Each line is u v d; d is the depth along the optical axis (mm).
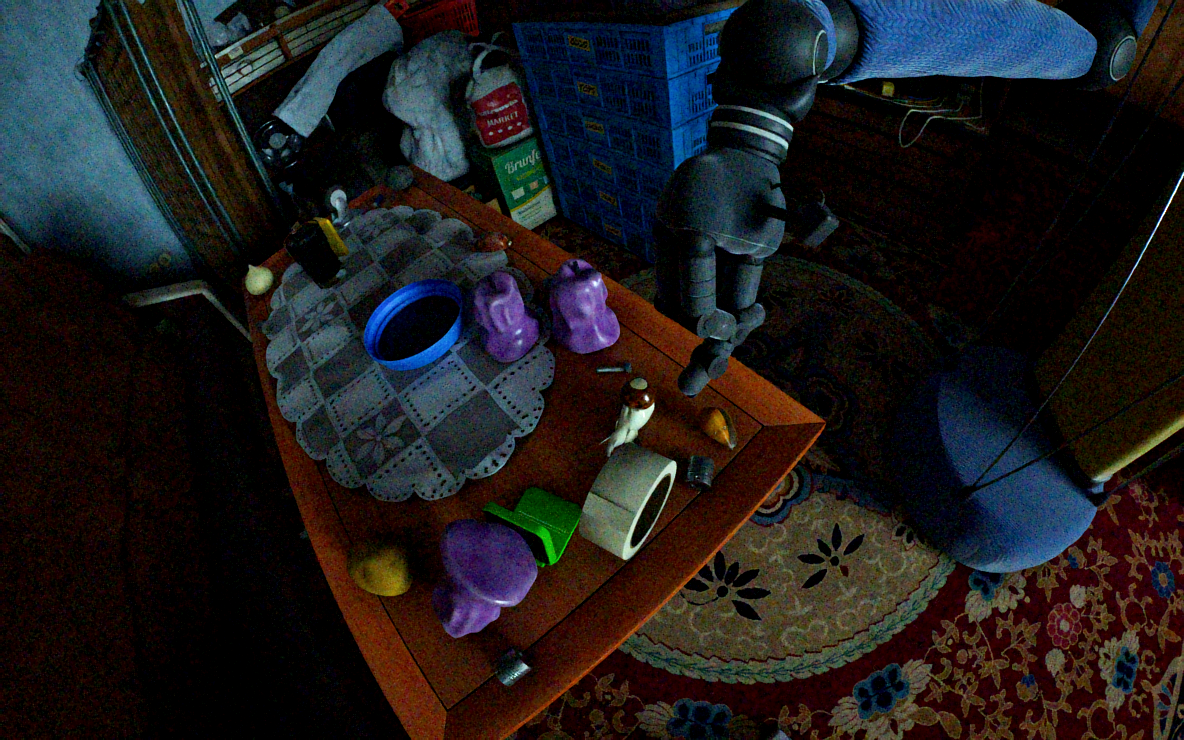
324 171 1521
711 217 266
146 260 1801
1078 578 608
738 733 648
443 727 351
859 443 951
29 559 255
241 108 1493
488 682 377
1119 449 486
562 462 517
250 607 571
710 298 300
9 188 1014
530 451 533
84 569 324
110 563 369
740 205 270
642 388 481
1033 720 480
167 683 329
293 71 1571
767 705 670
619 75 945
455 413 586
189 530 599
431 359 640
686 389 369
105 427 510
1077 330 585
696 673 735
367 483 534
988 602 661
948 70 283
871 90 1159
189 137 926
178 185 1197
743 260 328
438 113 1429
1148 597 505
